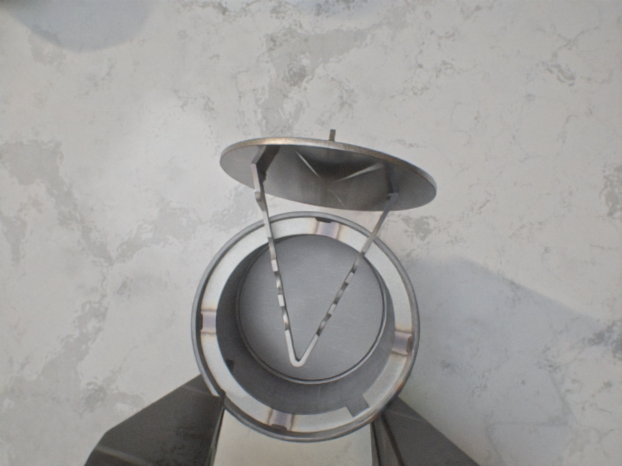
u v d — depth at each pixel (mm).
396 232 197
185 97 205
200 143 203
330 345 193
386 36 203
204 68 206
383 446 134
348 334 193
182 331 199
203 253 200
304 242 196
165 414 119
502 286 193
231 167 132
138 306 200
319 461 192
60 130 207
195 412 122
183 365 198
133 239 202
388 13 203
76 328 201
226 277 139
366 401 144
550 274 193
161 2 208
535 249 194
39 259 204
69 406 199
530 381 190
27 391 200
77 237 203
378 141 200
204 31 207
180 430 113
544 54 199
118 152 205
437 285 195
